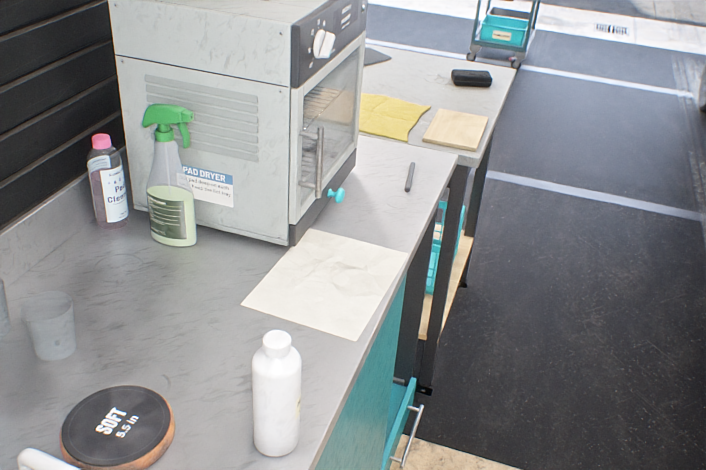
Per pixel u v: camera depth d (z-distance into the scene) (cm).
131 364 107.1
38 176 124.2
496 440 214.7
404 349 212.1
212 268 129.1
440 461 207.1
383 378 147.1
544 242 312.1
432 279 235.1
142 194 139.7
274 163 125.9
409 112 200.9
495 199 342.2
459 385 233.5
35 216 123.5
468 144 183.7
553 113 440.5
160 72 123.8
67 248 131.5
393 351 152.3
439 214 326.7
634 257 306.5
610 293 282.9
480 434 216.3
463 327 258.9
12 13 110.0
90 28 128.7
